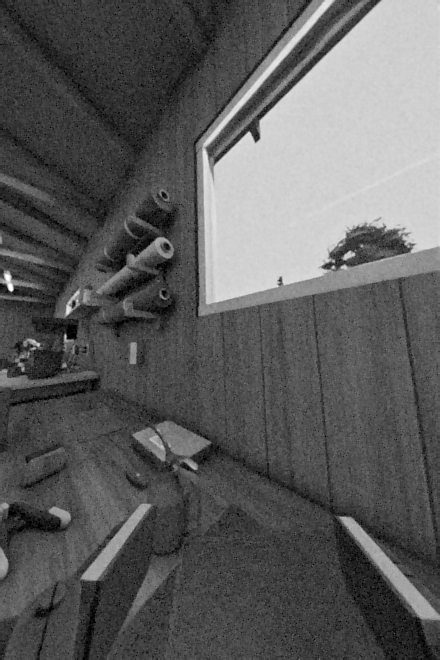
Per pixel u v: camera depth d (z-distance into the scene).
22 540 0.301
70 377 1.384
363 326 0.337
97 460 0.509
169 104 0.943
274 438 0.442
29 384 1.217
